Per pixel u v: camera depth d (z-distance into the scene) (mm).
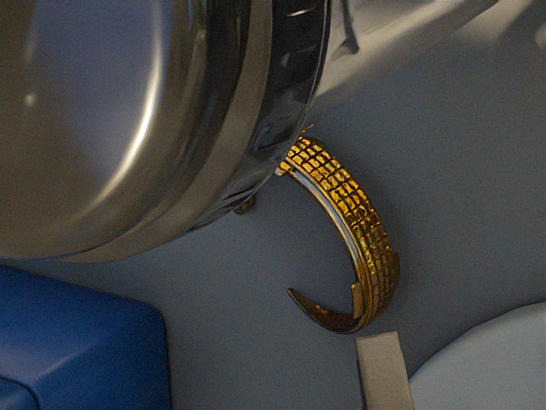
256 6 169
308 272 424
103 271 475
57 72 173
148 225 191
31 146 180
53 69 174
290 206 419
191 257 449
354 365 426
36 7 172
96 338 441
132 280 469
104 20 167
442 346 405
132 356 450
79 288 478
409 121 384
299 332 434
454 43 368
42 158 180
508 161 371
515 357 371
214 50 166
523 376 370
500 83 364
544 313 366
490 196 378
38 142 180
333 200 383
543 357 365
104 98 171
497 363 375
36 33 173
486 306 391
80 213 180
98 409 439
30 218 186
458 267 392
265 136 181
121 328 449
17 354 432
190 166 177
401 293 406
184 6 162
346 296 419
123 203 177
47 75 174
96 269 477
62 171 179
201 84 167
